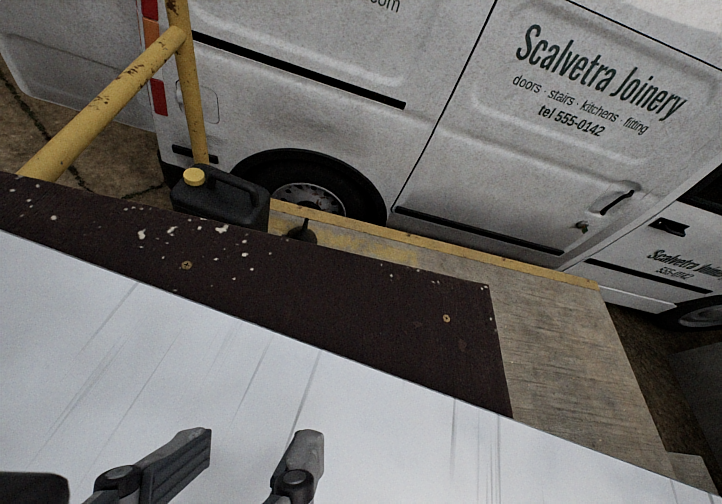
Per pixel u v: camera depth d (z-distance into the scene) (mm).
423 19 983
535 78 1086
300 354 200
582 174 1346
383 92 1128
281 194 1667
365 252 1292
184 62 798
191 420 166
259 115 1217
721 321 2352
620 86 1098
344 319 238
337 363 203
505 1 943
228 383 180
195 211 888
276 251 253
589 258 1781
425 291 273
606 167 1307
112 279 192
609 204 1418
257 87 1133
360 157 1341
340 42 1030
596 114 1165
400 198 1513
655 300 2122
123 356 172
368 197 1771
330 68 1077
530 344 1279
